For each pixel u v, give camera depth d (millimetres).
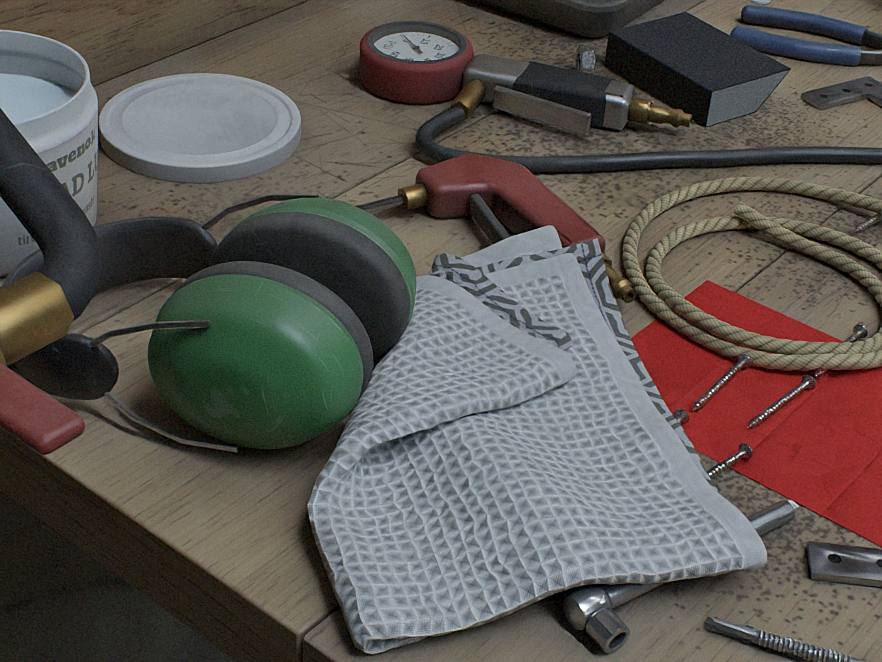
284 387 614
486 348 695
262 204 833
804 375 716
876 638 589
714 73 943
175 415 678
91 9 909
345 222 669
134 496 632
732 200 865
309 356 611
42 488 665
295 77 964
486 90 936
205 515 625
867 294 791
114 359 653
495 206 825
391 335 677
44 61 800
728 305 775
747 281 799
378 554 592
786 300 783
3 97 788
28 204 500
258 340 610
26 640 1141
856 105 975
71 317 479
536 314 741
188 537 614
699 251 817
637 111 918
